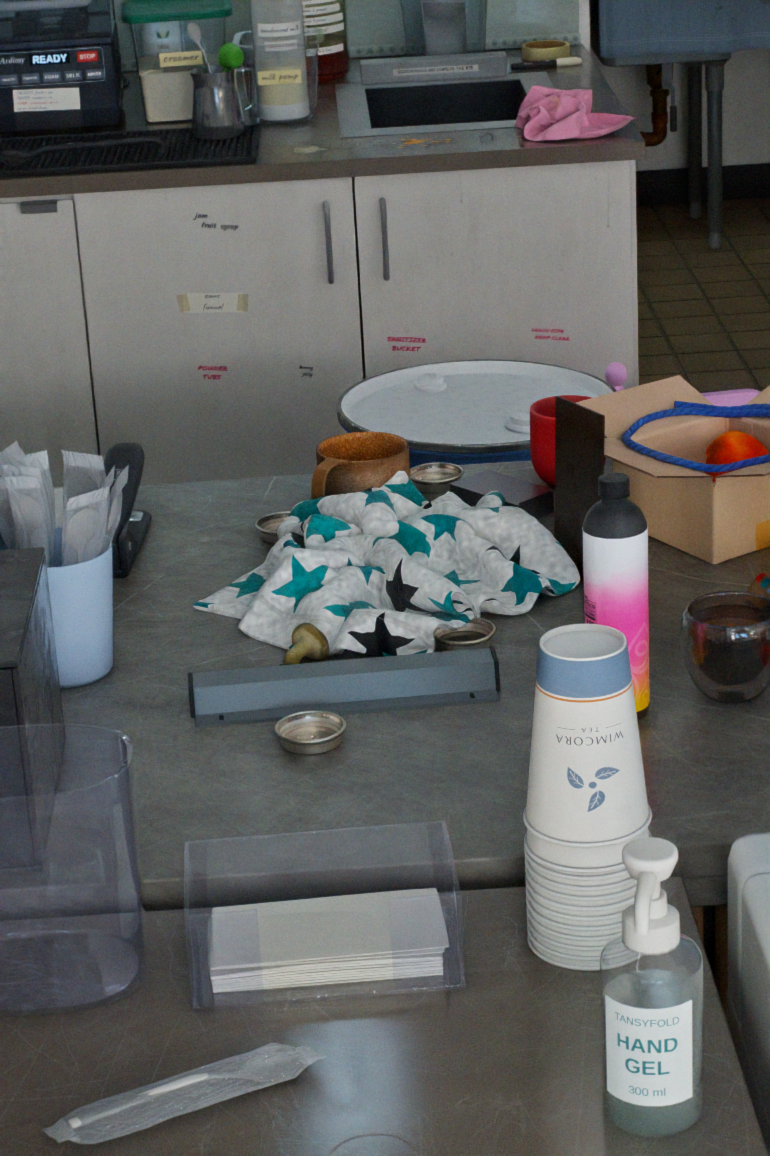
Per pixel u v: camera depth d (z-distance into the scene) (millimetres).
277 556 2368
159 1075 1644
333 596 2264
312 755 2051
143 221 4138
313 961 1721
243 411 4269
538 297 4215
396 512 2465
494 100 4649
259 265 4174
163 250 4158
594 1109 1582
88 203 4122
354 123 4342
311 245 4165
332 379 4254
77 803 1993
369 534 2389
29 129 4383
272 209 4139
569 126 4140
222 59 4216
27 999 1740
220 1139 1573
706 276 6654
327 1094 1613
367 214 4149
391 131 4265
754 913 1675
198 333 4214
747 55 7268
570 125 4140
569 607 2310
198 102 4230
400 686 2139
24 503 2135
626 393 2559
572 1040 1657
